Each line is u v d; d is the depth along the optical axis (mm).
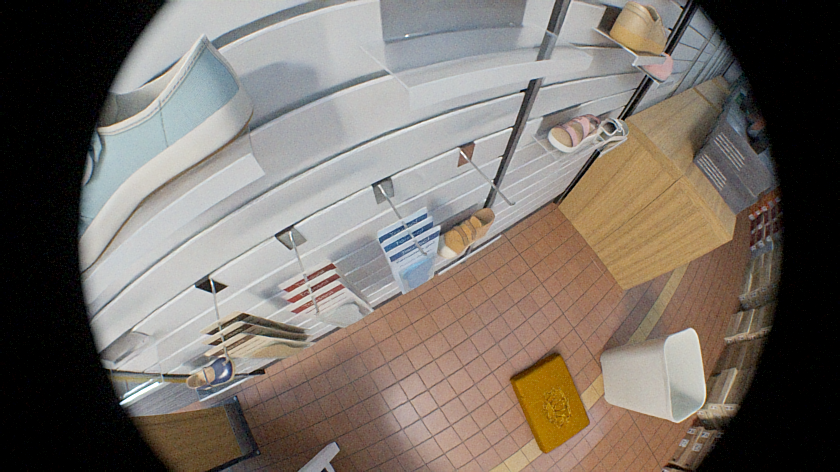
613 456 845
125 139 80
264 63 175
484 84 207
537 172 866
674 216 832
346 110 278
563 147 554
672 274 1353
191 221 246
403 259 460
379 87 276
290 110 246
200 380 507
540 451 905
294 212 365
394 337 1174
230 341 319
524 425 975
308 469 606
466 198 702
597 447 884
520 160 694
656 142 794
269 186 312
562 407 938
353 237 532
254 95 193
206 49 93
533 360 1129
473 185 658
